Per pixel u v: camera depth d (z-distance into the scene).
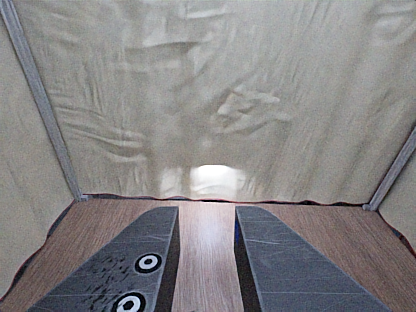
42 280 0.554
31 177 0.604
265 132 0.660
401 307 0.534
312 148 0.696
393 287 0.574
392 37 0.525
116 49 0.547
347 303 0.057
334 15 0.509
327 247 0.668
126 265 0.069
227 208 0.787
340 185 0.774
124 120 0.649
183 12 0.505
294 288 0.061
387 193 0.772
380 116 0.646
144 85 0.589
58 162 0.695
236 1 0.494
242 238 0.083
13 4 0.500
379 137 0.681
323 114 0.635
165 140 0.688
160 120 0.648
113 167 0.742
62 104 0.630
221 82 0.590
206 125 0.656
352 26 0.517
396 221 0.725
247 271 0.073
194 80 0.580
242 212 0.098
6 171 0.509
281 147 0.700
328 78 0.582
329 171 0.747
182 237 0.677
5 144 0.518
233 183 0.768
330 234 0.709
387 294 0.559
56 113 0.643
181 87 0.600
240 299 0.535
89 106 0.634
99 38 0.531
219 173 0.756
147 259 0.071
